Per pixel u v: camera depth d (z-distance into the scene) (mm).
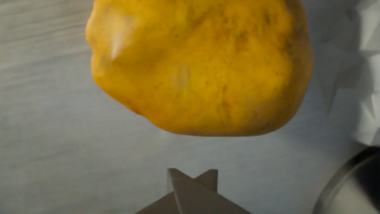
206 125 215
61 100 271
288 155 301
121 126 281
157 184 295
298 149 301
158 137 286
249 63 204
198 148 292
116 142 283
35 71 265
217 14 204
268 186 306
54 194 288
